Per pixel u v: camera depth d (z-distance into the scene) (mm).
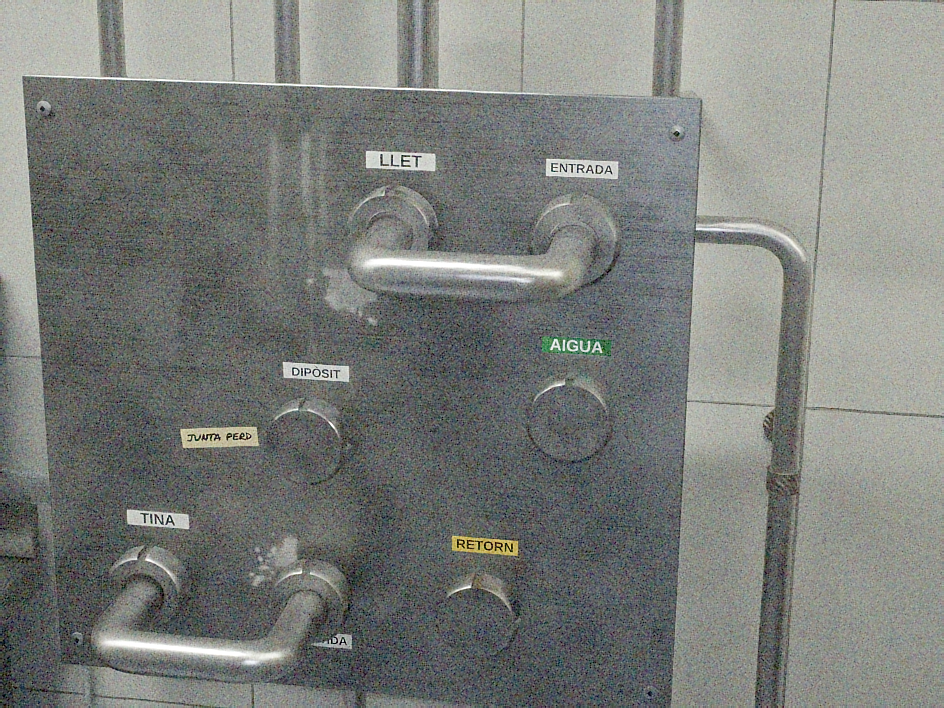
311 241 1510
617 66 1601
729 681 1766
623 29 1590
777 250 1463
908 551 1690
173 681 1884
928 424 1649
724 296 1647
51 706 1922
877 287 1619
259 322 1541
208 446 1586
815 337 1643
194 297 1545
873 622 1718
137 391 1583
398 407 1541
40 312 1577
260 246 1519
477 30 1614
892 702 1740
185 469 1598
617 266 1467
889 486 1674
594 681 1587
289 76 1597
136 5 1666
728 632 1750
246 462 1584
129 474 1610
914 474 1666
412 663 1615
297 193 1499
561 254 1329
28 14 1688
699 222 1469
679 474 1513
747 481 1698
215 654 1456
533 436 1474
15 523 1820
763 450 1686
